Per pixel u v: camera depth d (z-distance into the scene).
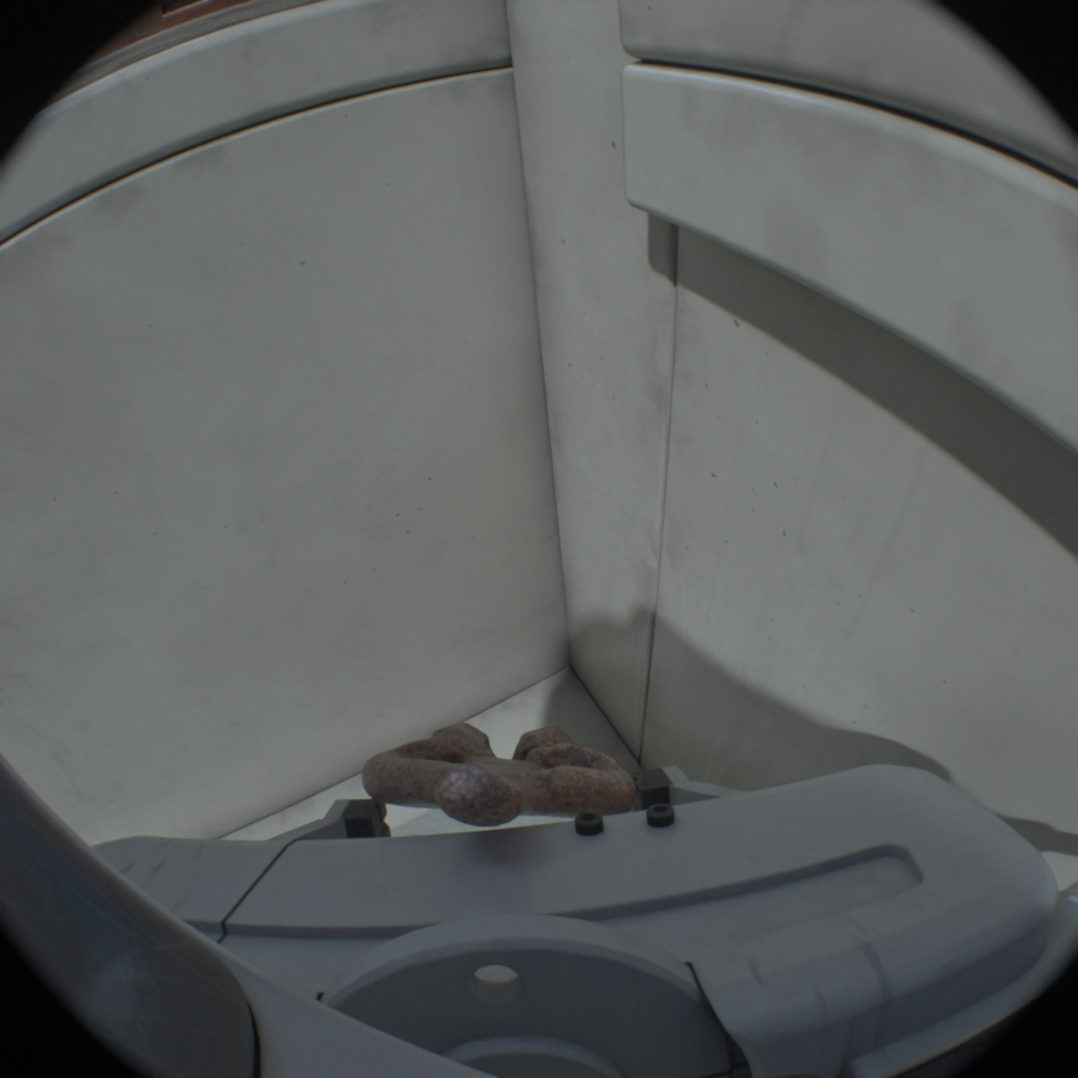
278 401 0.221
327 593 0.293
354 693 0.351
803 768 0.209
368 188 0.187
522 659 0.418
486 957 0.065
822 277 0.098
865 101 0.075
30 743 0.244
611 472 0.255
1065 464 0.084
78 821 0.293
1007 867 0.077
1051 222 0.056
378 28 0.151
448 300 0.231
